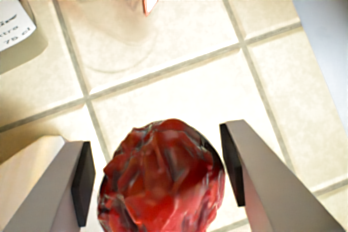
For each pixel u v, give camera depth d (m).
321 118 0.385
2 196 0.328
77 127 0.382
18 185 0.329
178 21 0.395
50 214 0.121
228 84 0.388
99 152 0.380
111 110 0.384
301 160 0.380
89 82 0.387
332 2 0.444
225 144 0.157
